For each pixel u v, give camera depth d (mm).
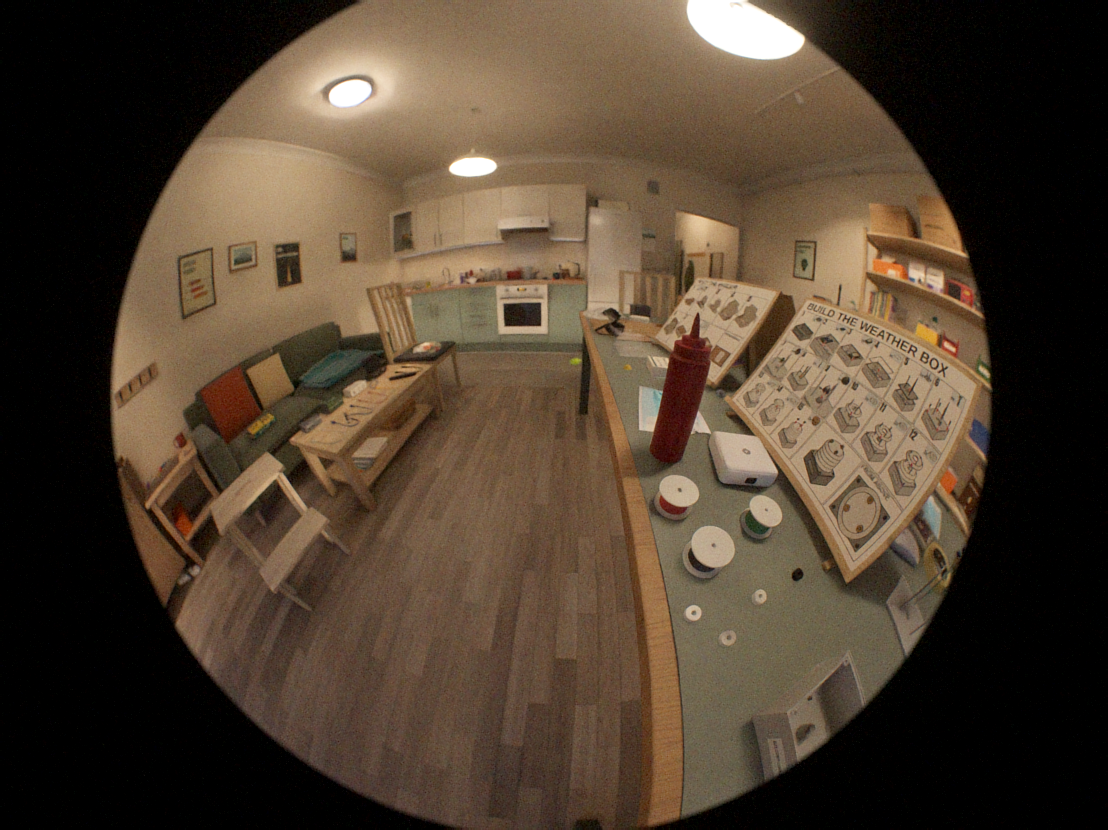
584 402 1810
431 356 1680
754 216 2119
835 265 1098
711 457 336
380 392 1255
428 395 1682
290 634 282
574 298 2755
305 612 412
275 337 1252
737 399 441
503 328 2932
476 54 461
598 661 495
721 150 1389
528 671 467
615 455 362
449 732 216
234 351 822
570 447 1519
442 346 1895
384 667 370
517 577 797
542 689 409
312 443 798
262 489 455
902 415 90
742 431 390
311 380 1366
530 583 776
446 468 1328
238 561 380
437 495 1146
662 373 607
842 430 190
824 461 204
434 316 2930
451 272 3172
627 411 463
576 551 905
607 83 828
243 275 747
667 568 194
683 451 325
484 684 409
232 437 661
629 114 1231
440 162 2124
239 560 390
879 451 118
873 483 113
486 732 244
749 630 110
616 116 1302
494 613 656
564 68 687
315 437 838
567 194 2359
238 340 849
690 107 883
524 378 2447
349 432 898
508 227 2474
